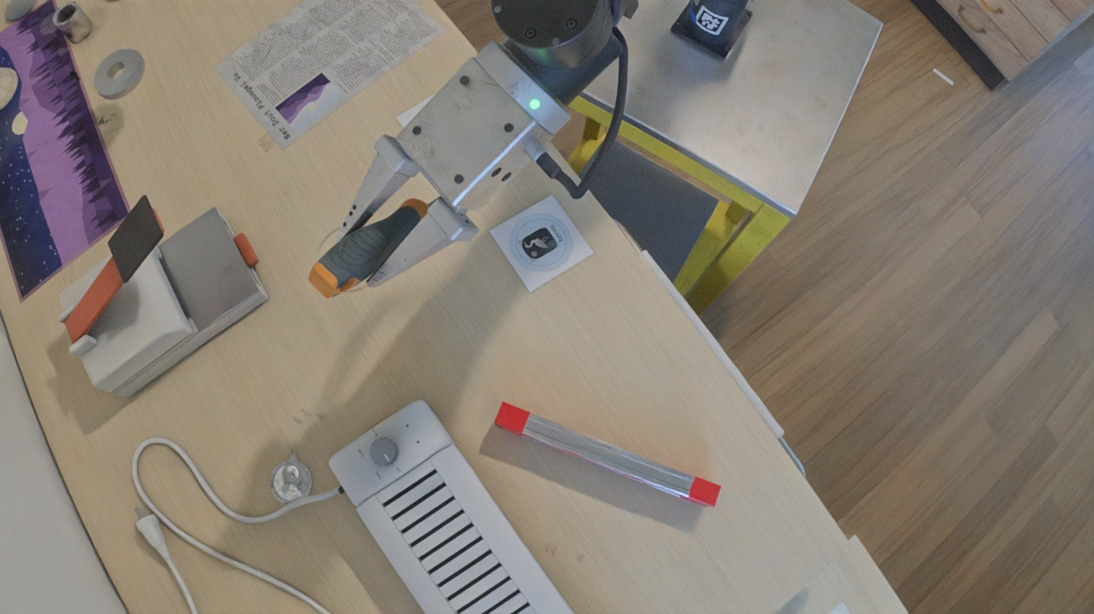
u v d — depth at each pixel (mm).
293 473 657
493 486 665
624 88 415
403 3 816
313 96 775
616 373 700
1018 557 1495
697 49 792
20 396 654
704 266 1439
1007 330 1666
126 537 628
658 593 642
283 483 652
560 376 697
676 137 756
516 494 663
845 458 1558
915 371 1624
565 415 687
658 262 1330
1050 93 1915
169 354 654
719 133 760
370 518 590
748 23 808
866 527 1513
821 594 738
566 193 752
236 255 683
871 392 1605
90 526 628
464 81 404
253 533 640
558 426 643
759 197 752
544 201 746
